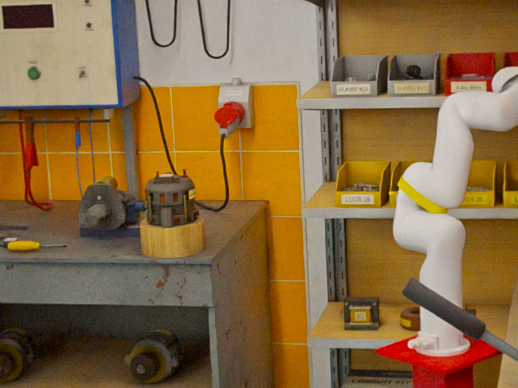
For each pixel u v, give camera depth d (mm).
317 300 4255
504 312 4018
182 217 3594
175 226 3592
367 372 4138
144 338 3964
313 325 4276
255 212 4047
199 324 4319
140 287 3627
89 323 4400
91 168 4313
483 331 1865
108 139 4281
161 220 3578
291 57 4105
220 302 3671
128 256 3624
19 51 4073
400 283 4167
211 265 3581
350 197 3774
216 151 4213
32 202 4282
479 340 3240
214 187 4239
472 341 3235
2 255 3701
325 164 4119
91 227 3805
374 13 4005
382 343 3832
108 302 3657
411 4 3976
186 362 4125
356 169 3949
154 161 4263
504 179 3707
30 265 3682
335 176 4121
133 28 4137
